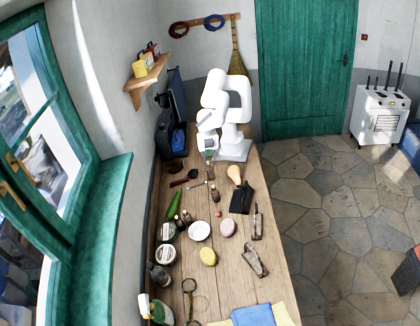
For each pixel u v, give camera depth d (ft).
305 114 8.480
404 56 6.472
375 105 7.185
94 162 2.771
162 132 4.354
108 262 2.155
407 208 7.245
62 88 1.836
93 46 1.893
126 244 2.832
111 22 2.190
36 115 1.463
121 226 2.771
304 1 4.890
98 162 3.008
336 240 6.741
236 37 5.733
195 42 5.610
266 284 3.244
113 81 2.630
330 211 7.319
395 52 6.367
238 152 4.672
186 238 3.706
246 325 2.890
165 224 3.701
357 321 5.379
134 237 3.127
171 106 5.342
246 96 3.631
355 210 7.301
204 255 3.392
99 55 2.099
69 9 1.170
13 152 1.180
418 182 7.900
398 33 5.668
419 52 6.230
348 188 7.813
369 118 7.557
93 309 1.852
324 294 5.882
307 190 7.822
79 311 1.824
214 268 3.408
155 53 3.449
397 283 5.593
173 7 4.470
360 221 7.061
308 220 7.173
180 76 6.132
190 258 3.508
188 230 3.788
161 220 3.922
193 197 4.168
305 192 7.778
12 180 1.198
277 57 6.488
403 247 6.447
